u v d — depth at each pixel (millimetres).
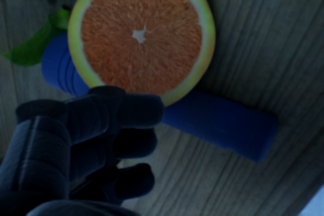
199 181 261
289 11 160
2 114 404
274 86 184
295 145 195
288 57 172
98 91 124
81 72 170
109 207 59
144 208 328
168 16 172
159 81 171
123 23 171
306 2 154
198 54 172
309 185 204
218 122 184
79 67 170
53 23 245
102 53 171
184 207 289
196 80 171
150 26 172
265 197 230
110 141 134
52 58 219
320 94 172
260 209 238
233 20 178
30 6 269
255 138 176
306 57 166
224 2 176
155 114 124
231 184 242
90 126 113
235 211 254
